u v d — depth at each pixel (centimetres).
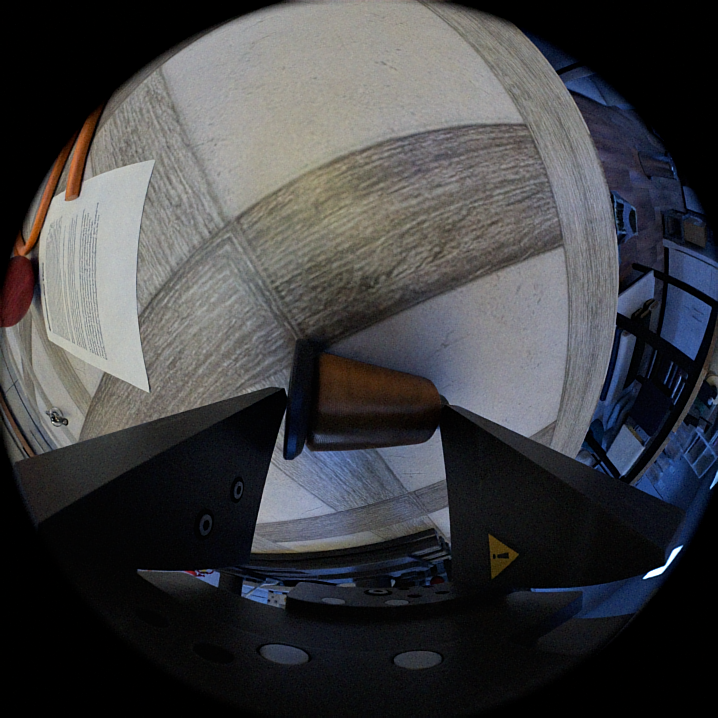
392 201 7.8
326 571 25.0
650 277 61.1
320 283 9.3
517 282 9.8
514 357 12.2
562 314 10.9
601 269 9.3
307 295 9.5
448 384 12.6
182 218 6.8
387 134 6.1
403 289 9.7
